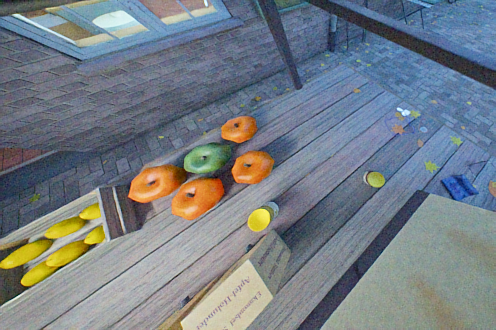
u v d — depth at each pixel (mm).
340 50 2885
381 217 714
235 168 716
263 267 480
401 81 2456
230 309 411
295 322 542
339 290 551
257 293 428
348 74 1239
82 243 620
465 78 2512
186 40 1357
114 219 636
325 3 327
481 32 3297
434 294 352
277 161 850
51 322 546
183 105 1914
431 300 346
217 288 432
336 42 2778
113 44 1154
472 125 2024
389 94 1127
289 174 813
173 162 841
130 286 585
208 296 424
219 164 748
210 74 1813
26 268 608
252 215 614
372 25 284
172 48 1379
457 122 2050
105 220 614
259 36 1809
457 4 4043
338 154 876
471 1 4155
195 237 666
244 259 514
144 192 658
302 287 588
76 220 656
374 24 279
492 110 2163
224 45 1640
